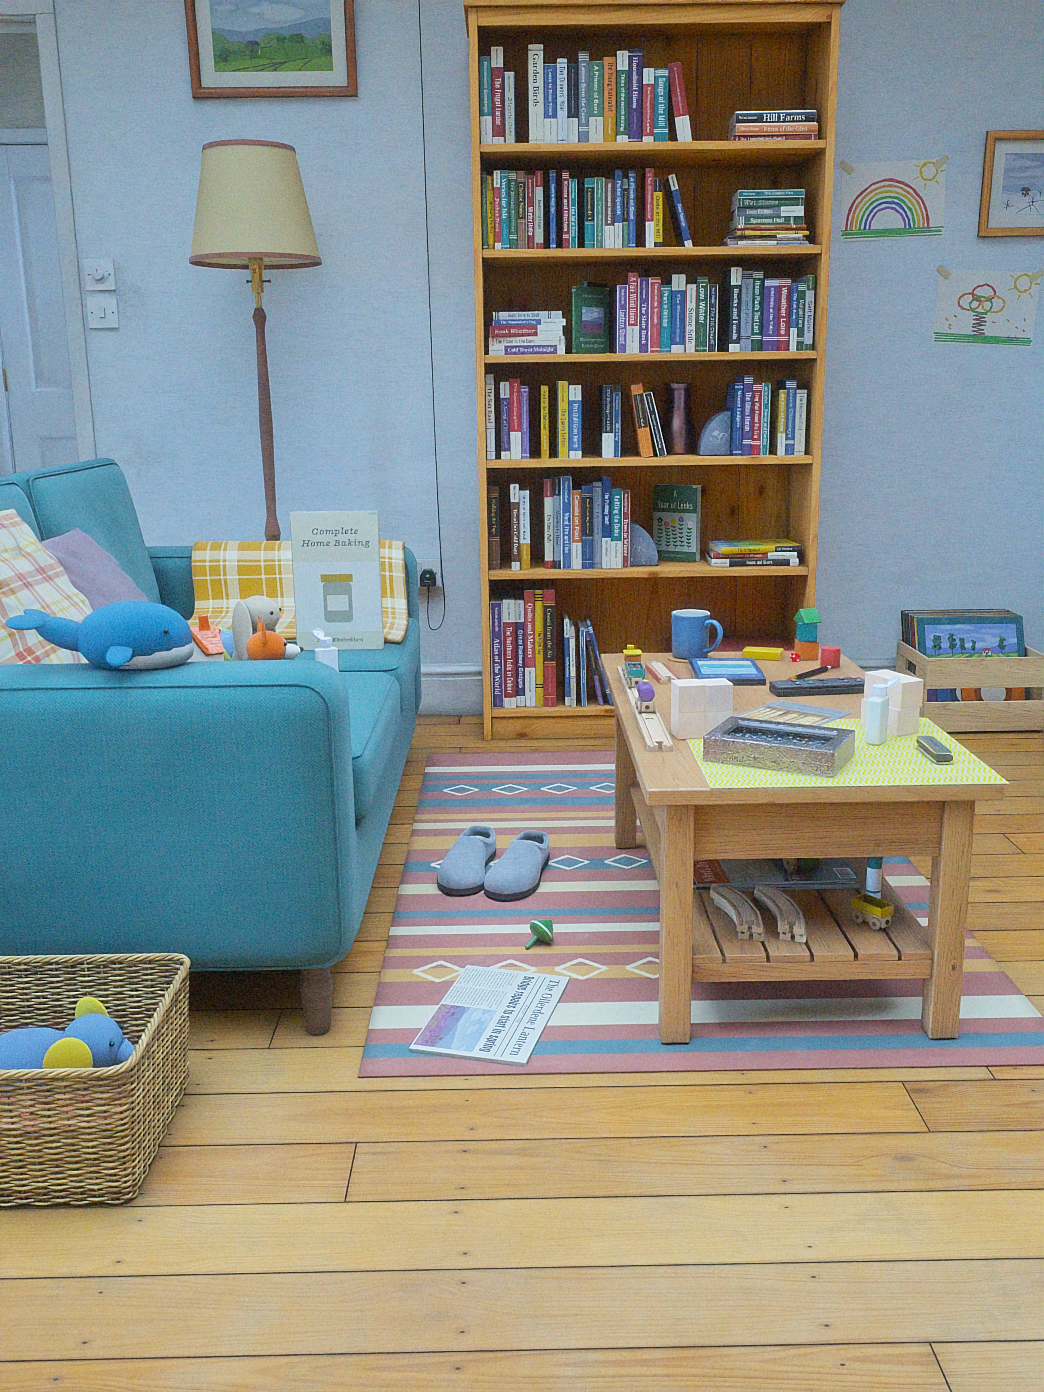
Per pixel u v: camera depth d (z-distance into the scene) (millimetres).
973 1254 1473
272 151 3247
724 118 3513
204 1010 2078
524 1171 1639
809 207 3457
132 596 2602
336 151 3552
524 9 3180
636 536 3585
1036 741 3557
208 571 3193
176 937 1884
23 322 5277
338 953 1914
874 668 3912
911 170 3582
